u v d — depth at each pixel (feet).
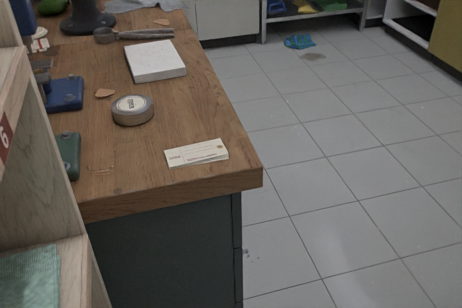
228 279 2.654
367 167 6.711
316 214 5.900
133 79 2.838
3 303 1.493
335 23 11.859
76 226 1.794
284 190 6.313
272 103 8.374
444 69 9.354
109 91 2.731
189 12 9.776
